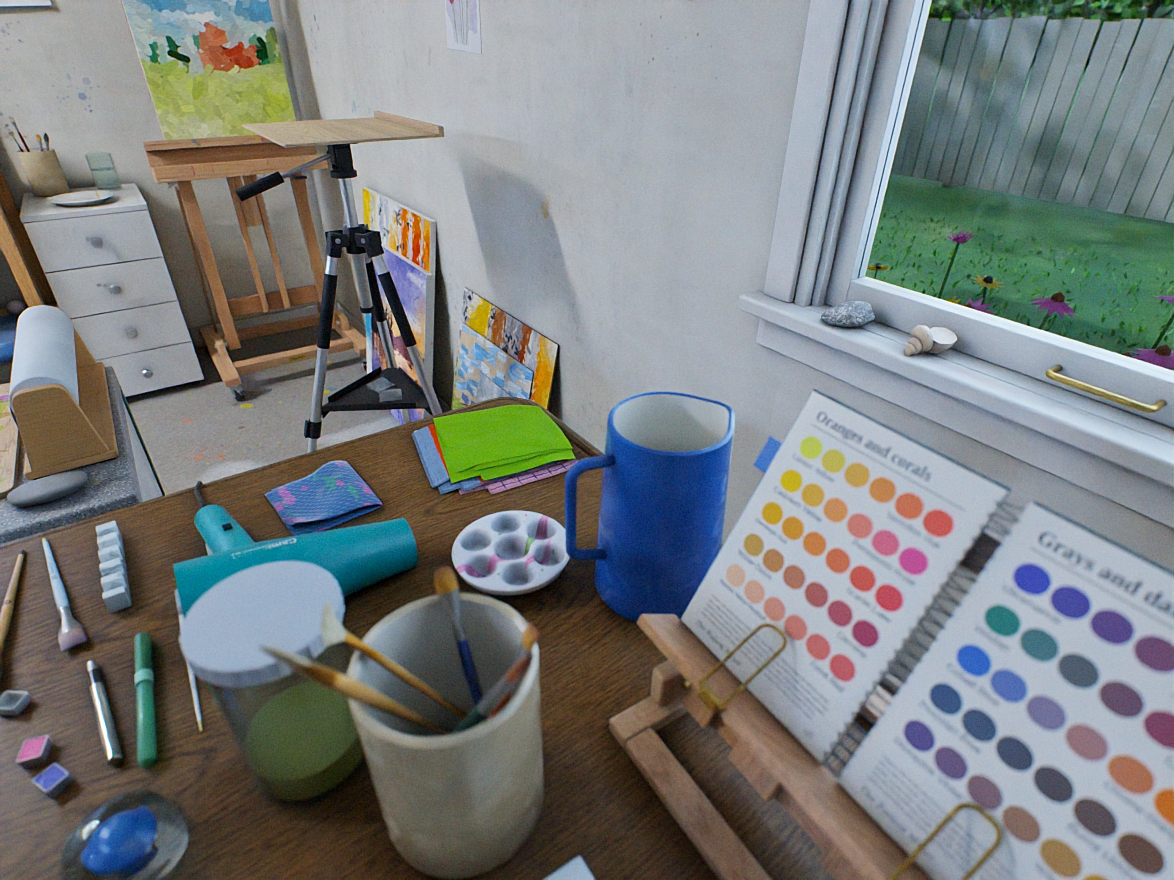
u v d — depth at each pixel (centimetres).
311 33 235.9
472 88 153.2
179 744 49.4
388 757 35.0
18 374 79.3
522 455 81.2
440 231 193.6
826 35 78.3
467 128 161.1
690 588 58.2
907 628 39.0
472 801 37.1
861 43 77.3
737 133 94.8
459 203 177.4
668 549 55.3
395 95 190.9
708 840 42.9
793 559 45.3
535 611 61.7
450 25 152.6
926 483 39.8
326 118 251.0
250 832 44.0
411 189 202.3
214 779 47.1
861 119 81.6
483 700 35.3
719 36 92.3
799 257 91.8
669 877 42.2
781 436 105.8
